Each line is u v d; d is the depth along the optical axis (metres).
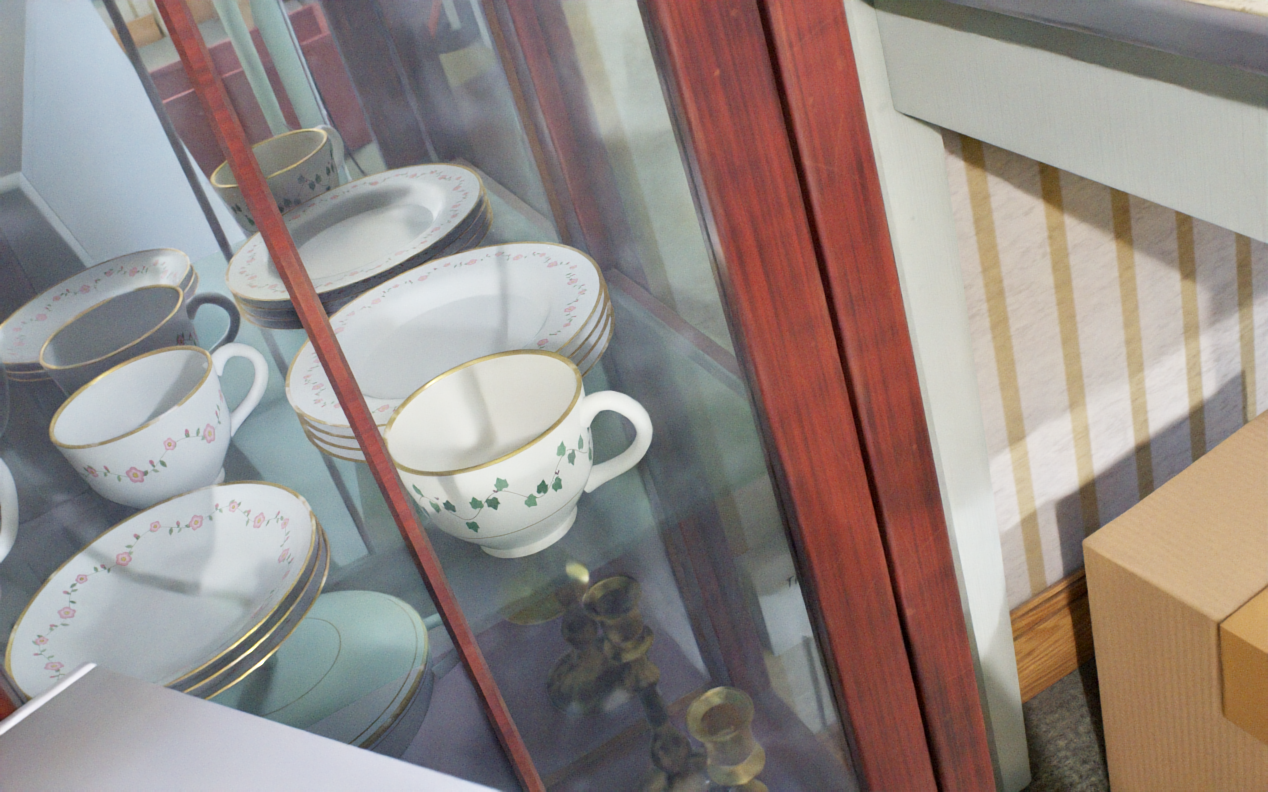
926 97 0.744
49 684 0.528
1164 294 1.095
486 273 0.724
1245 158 0.546
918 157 0.803
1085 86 0.617
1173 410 1.156
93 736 0.292
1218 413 1.187
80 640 0.563
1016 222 0.991
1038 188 0.988
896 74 0.761
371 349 0.703
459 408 0.591
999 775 1.100
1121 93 0.597
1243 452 0.969
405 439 0.568
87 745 0.286
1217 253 1.106
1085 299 1.055
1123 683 0.982
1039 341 1.049
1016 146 0.689
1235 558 0.885
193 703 0.259
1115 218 1.036
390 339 0.708
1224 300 1.132
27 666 0.540
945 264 0.847
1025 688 1.185
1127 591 0.920
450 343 0.685
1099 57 0.599
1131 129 0.602
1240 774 0.902
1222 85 0.539
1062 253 1.025
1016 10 0.565
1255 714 0.850
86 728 0.308
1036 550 1.143
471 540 0.546
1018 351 1.043
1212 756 0.922
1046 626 1.165
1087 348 1.077
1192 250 1.090
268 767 0.184
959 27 0.685
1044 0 0.545
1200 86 0.550
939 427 0.904
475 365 0.587
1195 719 0.919
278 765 0.182
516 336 0.671
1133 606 0.922
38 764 0.301
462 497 0.523
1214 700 0.888
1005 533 1.117
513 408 0.596
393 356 0.690
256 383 0.695
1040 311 1.037
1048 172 0.987
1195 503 0.940
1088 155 0.639
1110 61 0.594
